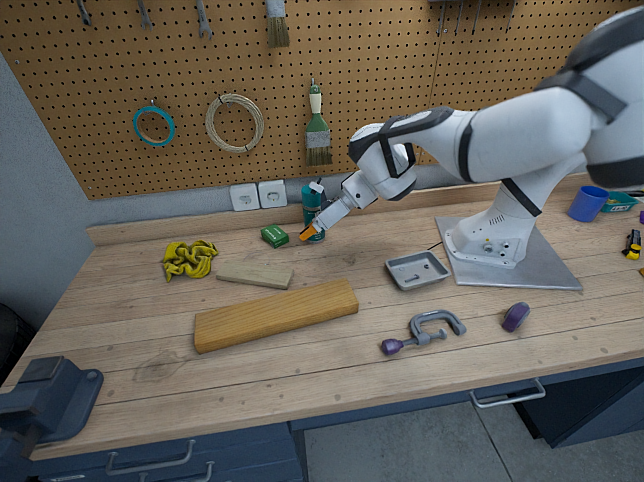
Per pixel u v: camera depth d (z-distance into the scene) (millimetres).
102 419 565
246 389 599
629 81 337
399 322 707
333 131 882
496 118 409
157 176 892
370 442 1293
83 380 610
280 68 762
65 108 747
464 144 446
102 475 682
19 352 934
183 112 793
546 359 619
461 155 456
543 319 695
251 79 768
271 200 979
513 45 803
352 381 603
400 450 1264
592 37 356
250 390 597
